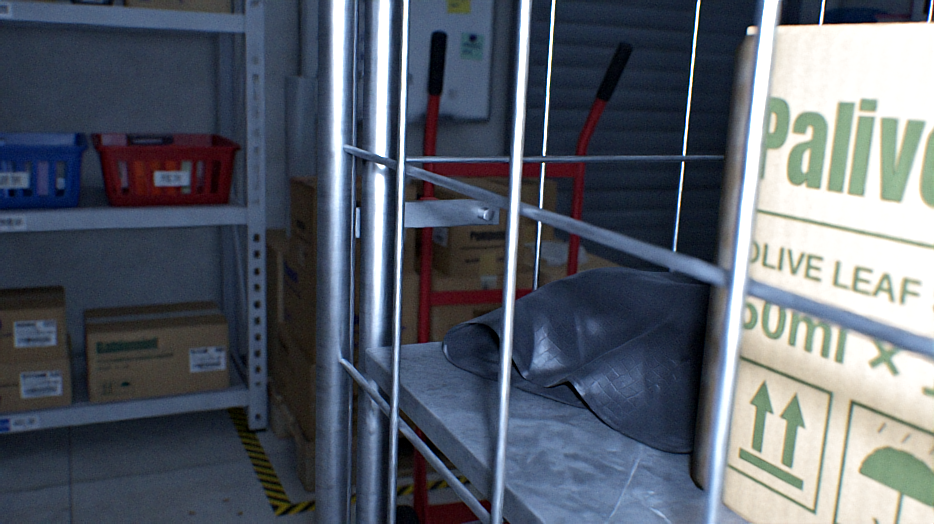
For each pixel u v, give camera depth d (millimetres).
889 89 252
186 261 2953
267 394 2929
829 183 271
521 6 270
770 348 296
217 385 2602
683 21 3516
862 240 263
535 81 3293
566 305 459
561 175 1911
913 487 253
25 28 2614
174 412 2538
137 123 2798
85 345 2598
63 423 2417
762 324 298
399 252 386
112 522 2109
